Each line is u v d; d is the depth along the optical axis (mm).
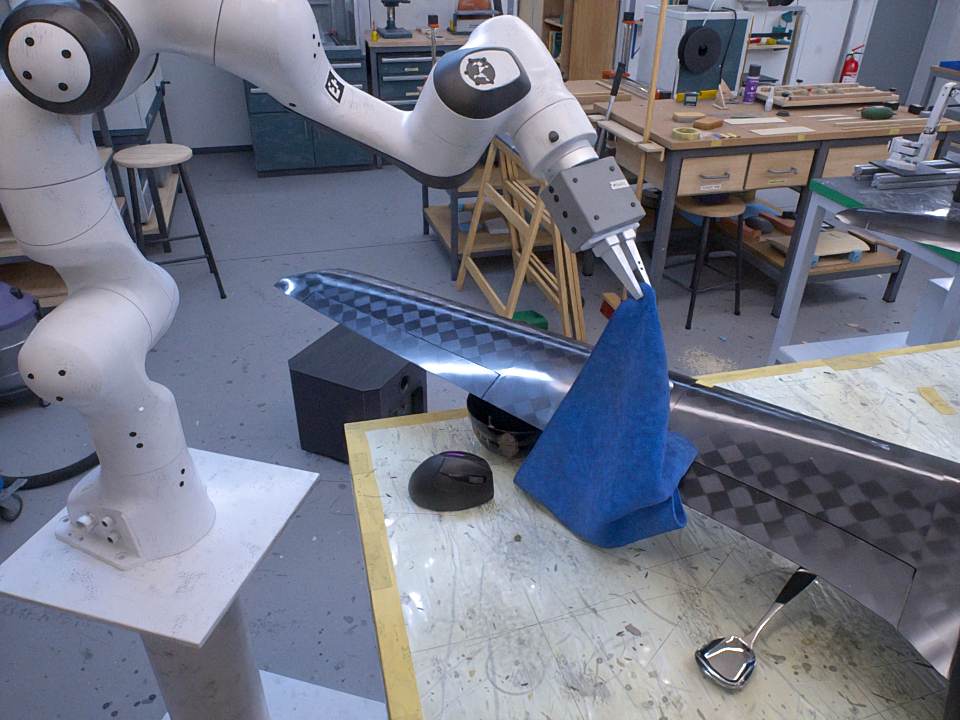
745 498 824
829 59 6570
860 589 732
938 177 2259
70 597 947
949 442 1118
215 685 1163
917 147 2248
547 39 7319
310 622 1820
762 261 3345
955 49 6900
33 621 1810
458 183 882
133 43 674
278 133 4814
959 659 643
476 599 843
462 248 3528
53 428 2496
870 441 879
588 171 808
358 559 2003
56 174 747
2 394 2489
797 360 2516
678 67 3525
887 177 2212
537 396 979
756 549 918
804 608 840
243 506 1099
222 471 1169
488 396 996
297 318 3217
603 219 793
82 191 771
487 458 1067
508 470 1044
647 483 810
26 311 2471
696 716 722
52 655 1727
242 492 1126
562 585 863
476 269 3258
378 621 814
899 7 6781
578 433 901
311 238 4034
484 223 3809
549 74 810
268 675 1677
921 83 7153
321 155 4967
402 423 1138
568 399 898
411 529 939
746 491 830
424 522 951
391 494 997
